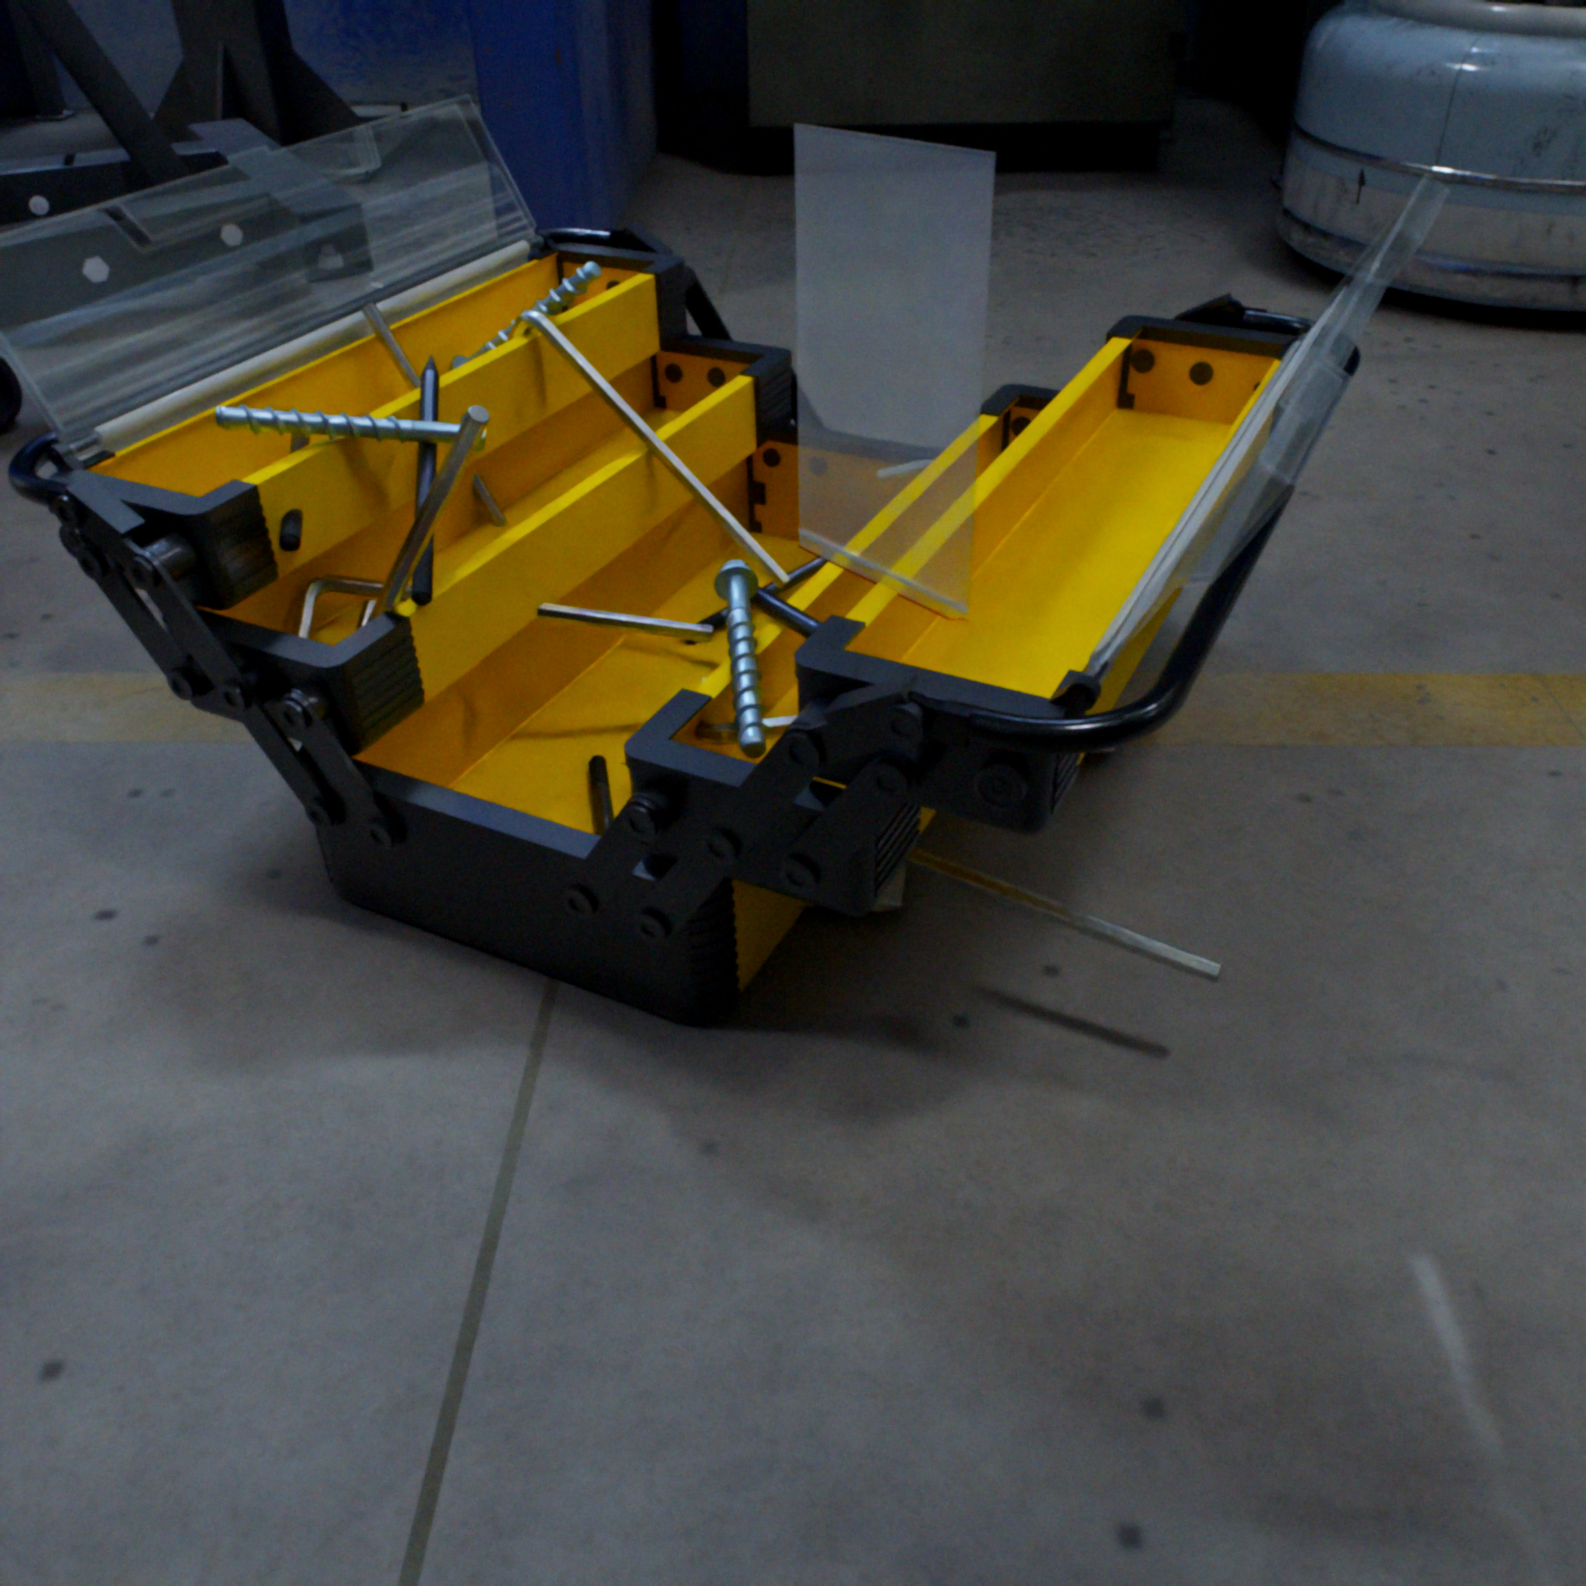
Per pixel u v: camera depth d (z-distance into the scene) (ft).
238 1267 1.698
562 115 4.259
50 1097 1.923
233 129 4.764
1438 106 4.099
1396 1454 1.478
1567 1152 1.791
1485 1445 1.483
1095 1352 1.584
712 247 5.212
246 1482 1.481
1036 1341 1.597
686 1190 1.778
